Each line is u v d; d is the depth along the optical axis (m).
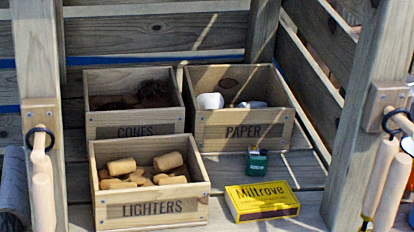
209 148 1.132
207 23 1.376
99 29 1.361
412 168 1.095
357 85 0.856
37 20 0.737
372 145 0.883
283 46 1.314
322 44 1.108
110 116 1.091
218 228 0.982
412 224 1.036
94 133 1.107
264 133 1.120
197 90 1.255
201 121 1.099
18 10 0.728
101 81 1.228
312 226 0.986
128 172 1.020
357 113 0.860
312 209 1.020
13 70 1.400
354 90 0.866
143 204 0.948
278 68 1.580
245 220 0.990
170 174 1.056
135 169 1.024
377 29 0.794
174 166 1.030
